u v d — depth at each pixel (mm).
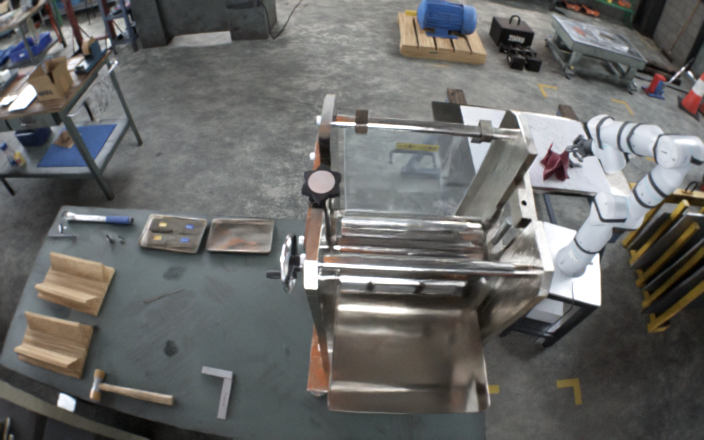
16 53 3402
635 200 1102
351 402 714
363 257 637
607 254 2163
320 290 638
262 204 2346
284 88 3090
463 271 630
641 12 4761
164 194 2382
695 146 822
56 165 2197
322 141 658
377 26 3853
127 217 1456
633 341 1793
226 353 1176
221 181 2455
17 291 1869
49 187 2416
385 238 824
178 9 3340
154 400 1037
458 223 853
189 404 1062
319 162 715
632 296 1973
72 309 1220
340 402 714
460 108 1935
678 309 1581
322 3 4248
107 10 3452
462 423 1052
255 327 1237
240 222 1485
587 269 1493
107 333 1179
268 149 2639
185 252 1388
